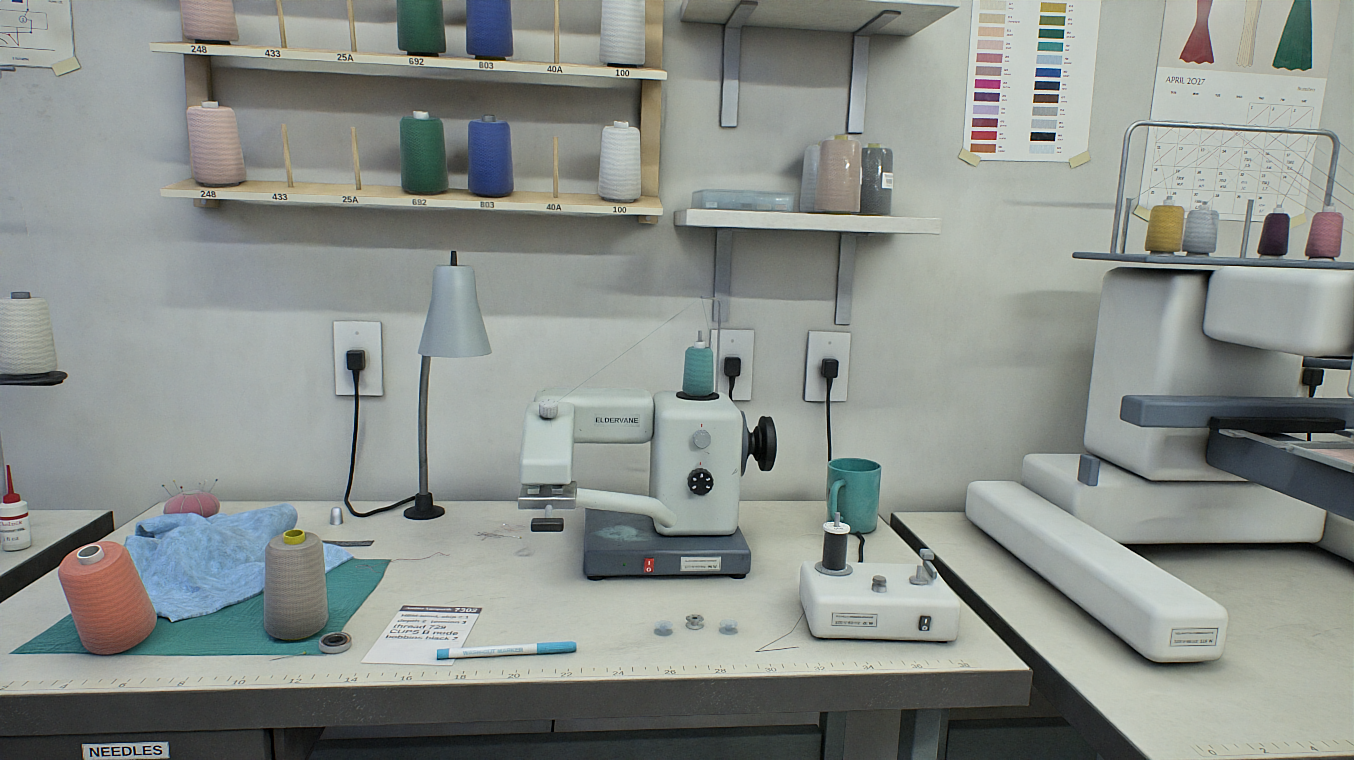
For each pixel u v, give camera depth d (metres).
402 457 1.350
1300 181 1.428
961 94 1.342
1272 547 1.320
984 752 1.397
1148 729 0.811
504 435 1.361
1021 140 1.364
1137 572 1.001
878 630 0.915
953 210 1.374
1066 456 1.351
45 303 1.120
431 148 1.171
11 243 1.232
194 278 1.267
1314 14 1.379
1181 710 0.846
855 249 1.368
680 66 1.288
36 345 1.108
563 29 1.260
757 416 1.401
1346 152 1.429
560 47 1.264
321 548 0.881
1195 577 1.189
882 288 1.385
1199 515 1.247
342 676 0.816
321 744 1.285
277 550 0.854
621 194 1.215
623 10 1.160
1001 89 1.346
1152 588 0.956
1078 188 1.390
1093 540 1.104
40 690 0.775
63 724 0.777
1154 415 1.106
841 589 0.931
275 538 0.877
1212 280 1.140
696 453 1.079
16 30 1.182
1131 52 1.359
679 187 1.320
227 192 1.148
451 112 1.264
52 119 1.208
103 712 0.779
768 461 1.129
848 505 1.244
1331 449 1.025
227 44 1.150
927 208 1.369
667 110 1.297
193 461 1.316
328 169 1.260
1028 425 1.457
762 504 1.377
